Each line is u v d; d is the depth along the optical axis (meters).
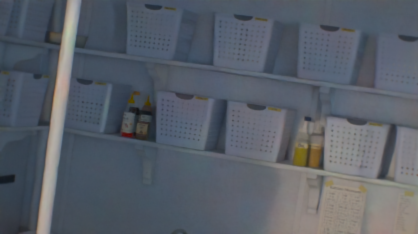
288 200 4.043
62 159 4.381
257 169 4.086
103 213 4.316
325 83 3.730
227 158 3.862
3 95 3.563
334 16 3.976
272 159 3.802
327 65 3.722
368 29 3.931
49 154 1.338
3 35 3.516
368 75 3.932
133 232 4.270
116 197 4.295
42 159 4.374
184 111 3.903
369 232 3.933
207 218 4.158
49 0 3.825
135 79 4.263
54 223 4.396
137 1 4.259
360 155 3.680
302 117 4.022
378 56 3.653
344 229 3.964
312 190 3.938
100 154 4.319
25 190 4.444
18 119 3.741
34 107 3.863
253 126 3.812
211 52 4.149
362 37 3.736
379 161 3.663
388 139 3.785
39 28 3.798
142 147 4.024
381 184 3.665
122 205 4.286
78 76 4.348
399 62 3.628
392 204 3.902
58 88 1.333
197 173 4.172
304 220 4.021
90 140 4.335
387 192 3.909
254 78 4.088
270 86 4.066
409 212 3.878
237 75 4.112
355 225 3.949
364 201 3.938
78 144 4.354
